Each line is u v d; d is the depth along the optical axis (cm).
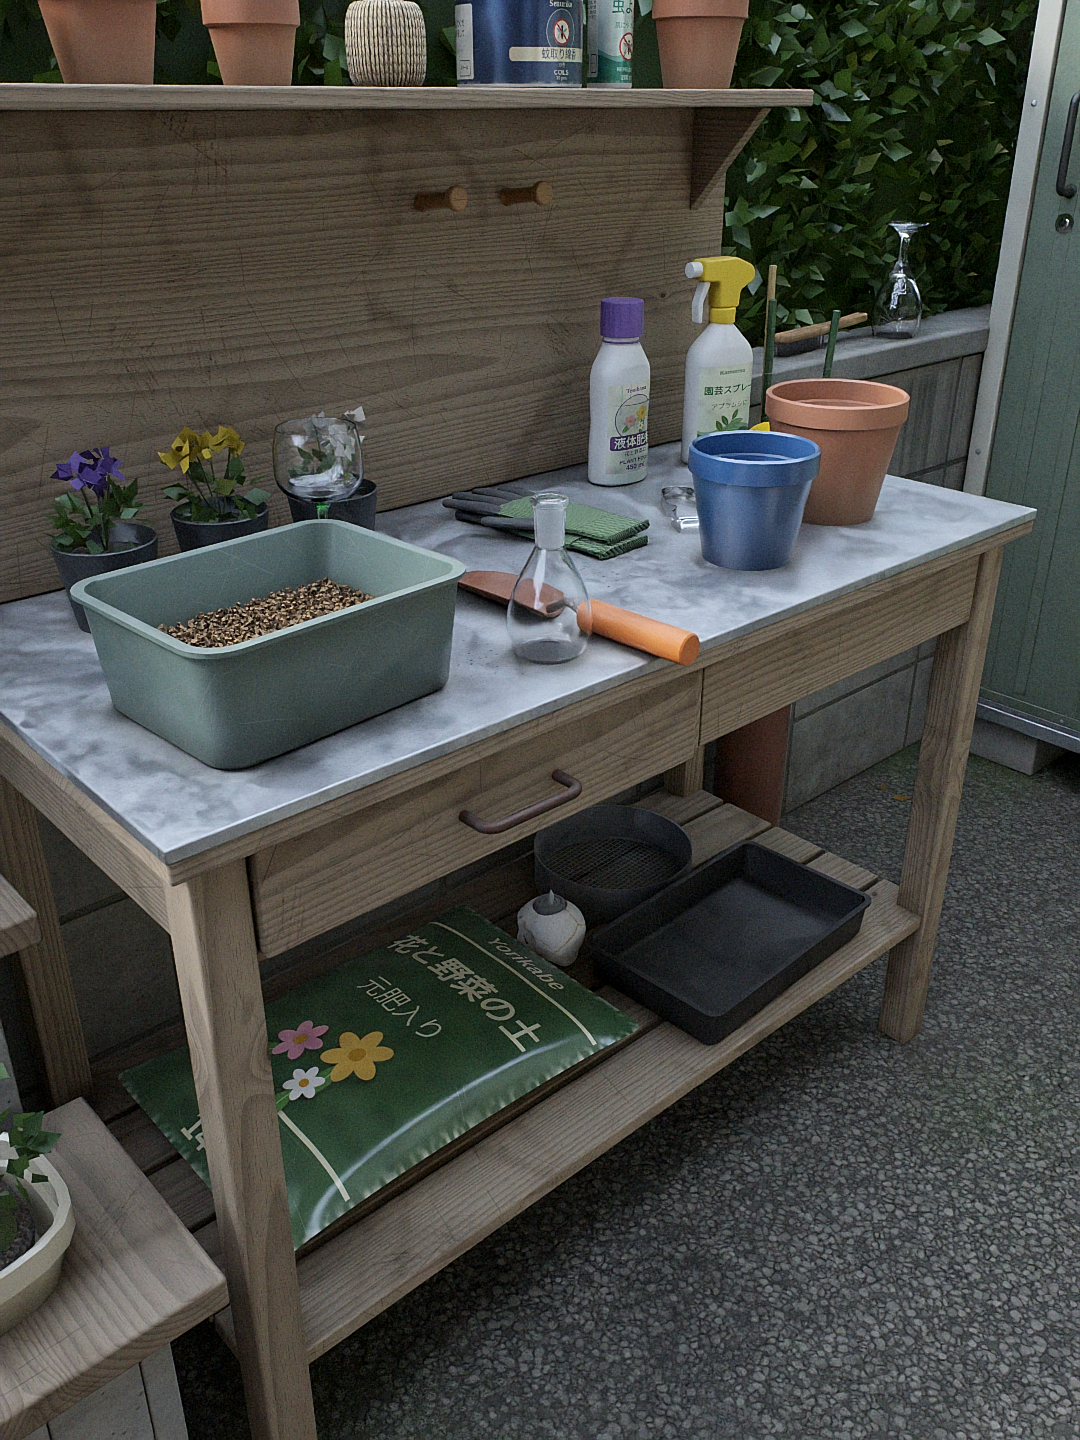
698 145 156.6
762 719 193.5
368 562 105.5
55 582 120.3
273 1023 135.9
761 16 181.9
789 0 190.4
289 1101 125.7
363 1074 127.9
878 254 216.7
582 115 144.2
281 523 135.1
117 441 119.8
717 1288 141.0
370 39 115.0
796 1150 159.5
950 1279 142.2
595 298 154.9
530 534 134.2
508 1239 147.1
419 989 139.8
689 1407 128.2
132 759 90.0
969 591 145.9
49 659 106.1
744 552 124.9
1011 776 247.6
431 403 143.3
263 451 130.7
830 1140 161.0
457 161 134.9
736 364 157.3
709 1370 131.9
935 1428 126.3
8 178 105.8
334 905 92.2
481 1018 136.3
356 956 159.9
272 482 132.7
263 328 126.1
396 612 93.0
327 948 165.5
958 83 216.8
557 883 167.1
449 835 98.1
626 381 148.2
